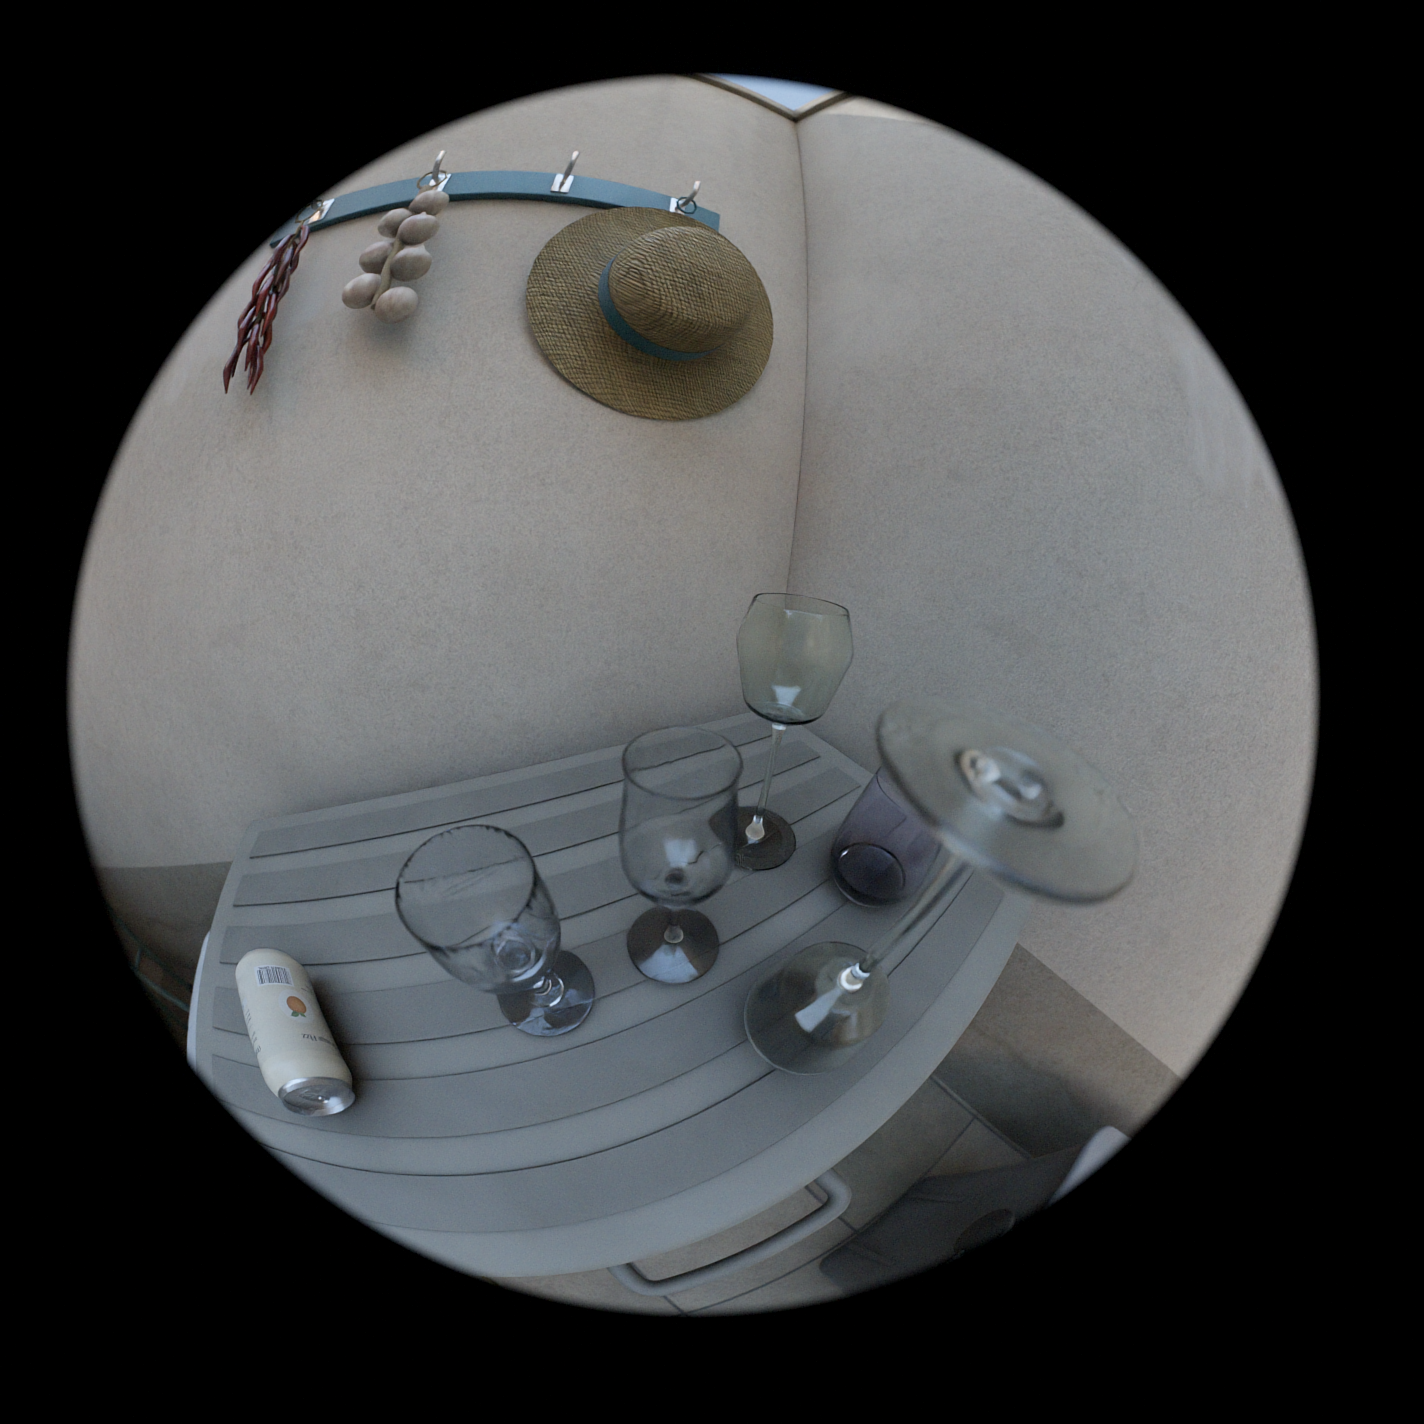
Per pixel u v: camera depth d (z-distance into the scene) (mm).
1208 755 86
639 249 159
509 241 142
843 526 445
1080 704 222
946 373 238
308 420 149
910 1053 132
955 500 298
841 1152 78
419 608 314
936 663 371
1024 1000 235
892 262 193
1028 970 245
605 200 135
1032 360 146
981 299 144
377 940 169
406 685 337
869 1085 118
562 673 439
